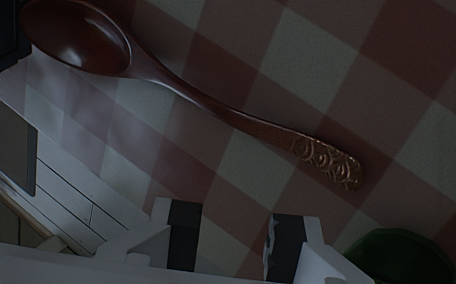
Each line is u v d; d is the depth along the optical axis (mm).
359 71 231
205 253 347
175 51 280
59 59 304
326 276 156
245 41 255
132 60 284
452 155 226
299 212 288
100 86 323
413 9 206
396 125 234
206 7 257
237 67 264
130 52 283
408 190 246
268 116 269
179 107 297
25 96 370
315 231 170
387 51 220
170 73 276
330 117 250
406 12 208
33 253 128
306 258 163
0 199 2199
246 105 273
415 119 228
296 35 239
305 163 271
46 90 354
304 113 257
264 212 302
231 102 277
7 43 311
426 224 250
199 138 301
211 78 276
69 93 342
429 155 232
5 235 2350
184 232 164
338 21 225
